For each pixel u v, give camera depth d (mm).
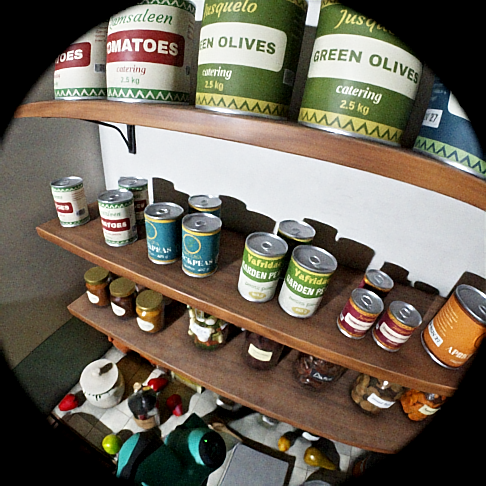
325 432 492
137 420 686
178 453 428
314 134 225
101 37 345
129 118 292
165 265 478
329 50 238
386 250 520
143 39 299
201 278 459
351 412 536
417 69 218
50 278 648
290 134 234
